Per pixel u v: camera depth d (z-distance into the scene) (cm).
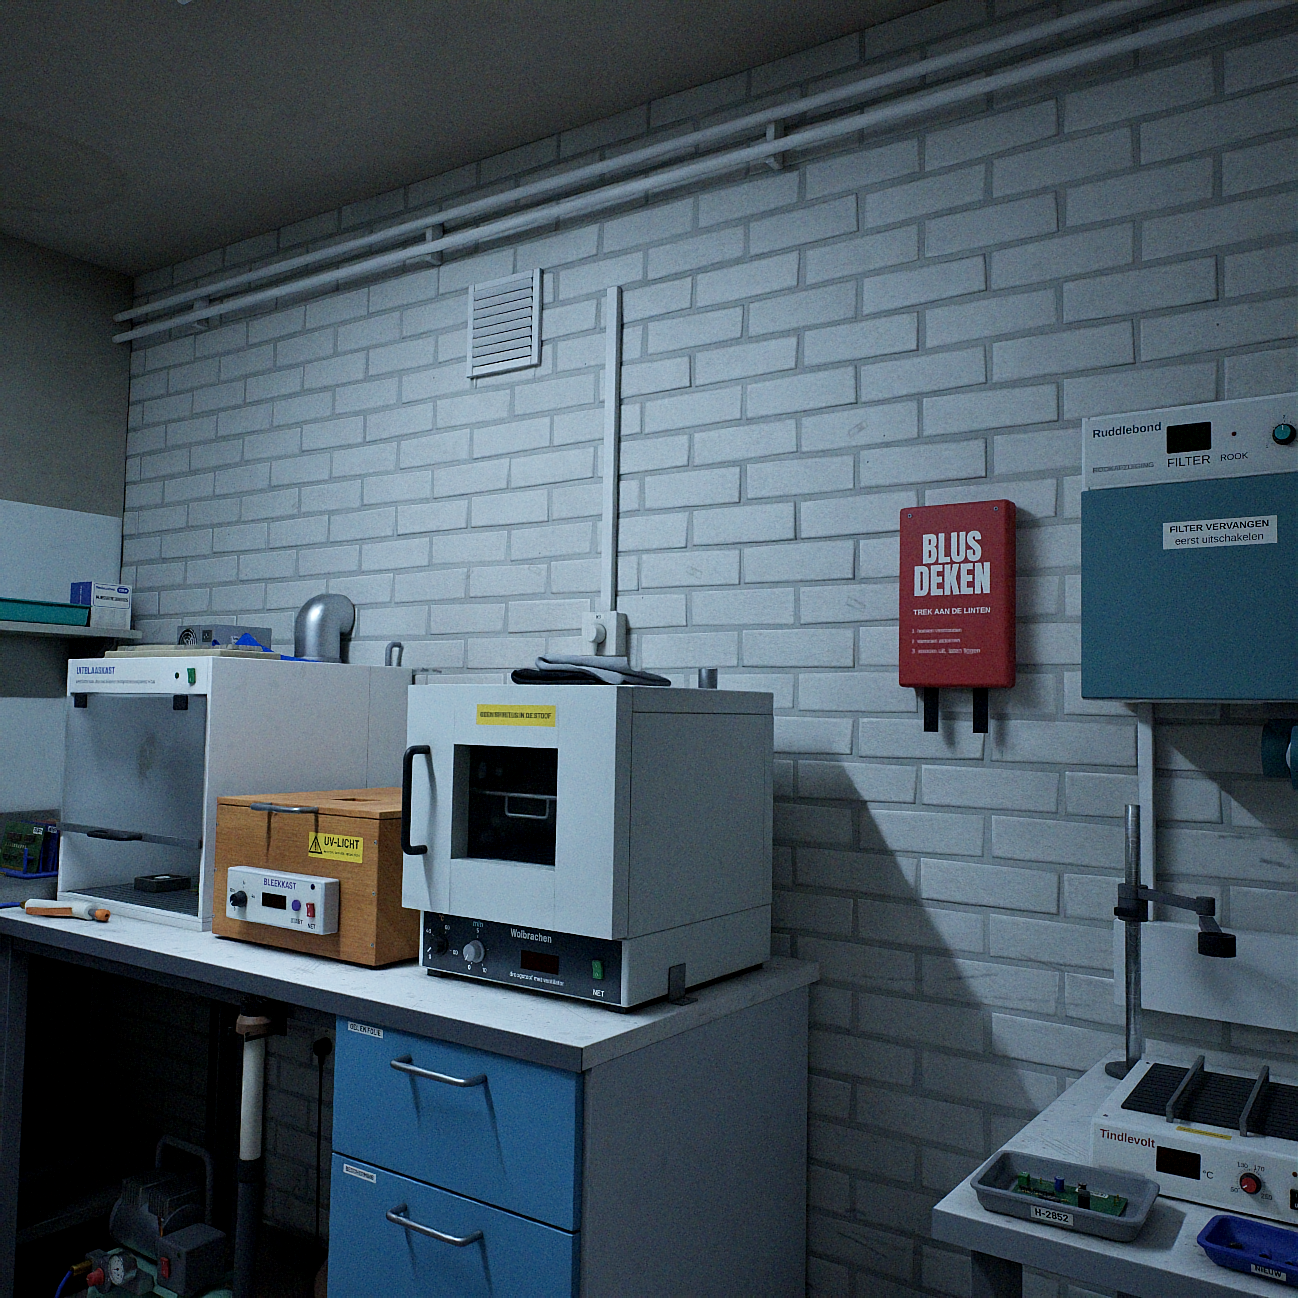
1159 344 174.0
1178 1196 117.0
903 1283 188.3
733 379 216.2
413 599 260.5
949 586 185.6
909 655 188.7
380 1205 165.0
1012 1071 180.3
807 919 201.4
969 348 190.8
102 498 322.8
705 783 177.7
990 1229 111.2
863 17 201.7
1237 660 145.9
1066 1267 107.1
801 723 204.1
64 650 313.1
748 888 187.6
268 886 195.7
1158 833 170.2
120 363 327.8
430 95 230.1
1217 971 160.9
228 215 288.4
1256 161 168.0
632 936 161.8
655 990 166.0
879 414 199.1
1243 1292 99.0
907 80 199.7
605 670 177.8
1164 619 151.0
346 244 271.5
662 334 225.9
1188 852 167.8
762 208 214.7
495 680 245.2
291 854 198.1
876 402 199.8
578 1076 147.3
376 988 174.2
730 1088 174.8
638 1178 155.4
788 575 207.2
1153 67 177.1
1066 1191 117.1
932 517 187.9
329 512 278.6
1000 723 184.3
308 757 234.6
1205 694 147.7
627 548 227.7
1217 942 132.3
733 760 184.5
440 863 176.6
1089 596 156.5
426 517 259.4
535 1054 149.9
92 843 247.6
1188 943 163.1
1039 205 185.5
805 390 207.4
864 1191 192.5
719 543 215.8
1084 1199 112.2
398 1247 162.6
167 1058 302.1
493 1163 153.7
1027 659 182.4
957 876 186.7
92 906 224.3
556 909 163.5
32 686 306.0
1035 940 179.4
